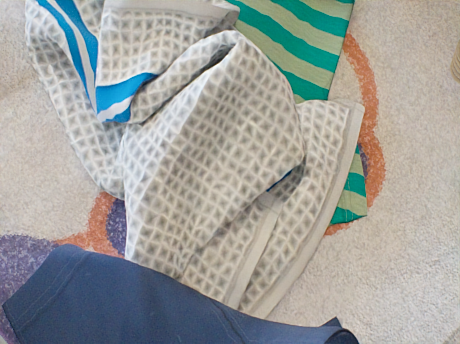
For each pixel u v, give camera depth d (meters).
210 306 0.776
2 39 0.850
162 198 0.787
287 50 0.855
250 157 0.800
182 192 0.797
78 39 0.832
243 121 0.802
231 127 0.804
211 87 0.781
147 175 0.785
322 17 0.865
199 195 0.804
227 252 0.800
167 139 0.786
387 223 0.822
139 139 0.800
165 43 0.811
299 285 0.807
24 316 0.795
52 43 0.846
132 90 0.797
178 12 0.809
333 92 0.851
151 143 0.792
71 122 0.833
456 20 0.870
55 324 0.793
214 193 0.802
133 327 0.778
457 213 0.825
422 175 0.833
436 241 0.818
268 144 0.799
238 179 0.798
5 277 0.806
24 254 0.811
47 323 0.794
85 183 0.827
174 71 0.794
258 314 0.798
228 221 0.799
